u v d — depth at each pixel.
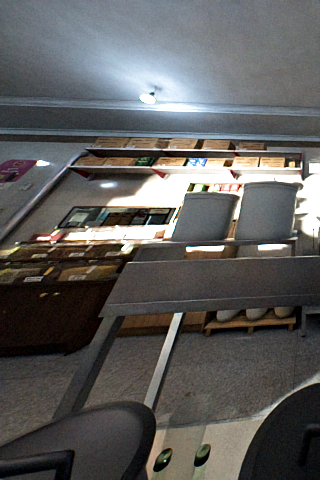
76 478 0.223
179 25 1.648
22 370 1.109
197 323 1.498
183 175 2.748
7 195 2.374
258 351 1.241
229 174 2.749
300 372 1.051
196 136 3.209
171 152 2.673
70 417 0.296
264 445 0.254
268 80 2.272
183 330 1.498
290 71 2.149
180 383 0.991
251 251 2.210
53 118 2.761
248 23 1.643
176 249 0.742
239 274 0.555
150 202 2.467
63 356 1.229
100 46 1.820
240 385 0.971
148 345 1.330
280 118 2.870
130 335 1.457
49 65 2.014
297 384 0.970
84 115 2.705
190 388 0.958
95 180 2.590
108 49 1.851
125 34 1.714
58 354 1.250
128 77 2.189
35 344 1.252
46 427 0.282
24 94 2.422
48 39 1.745
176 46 1.834
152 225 2.283
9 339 1.256
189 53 1.909
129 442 0.260
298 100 2.634
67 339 1.278
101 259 1.726
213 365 1.119
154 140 2.706
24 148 2.807
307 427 0.250
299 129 3.195
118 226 2.245
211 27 1.670
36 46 1.808
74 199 2.411
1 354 1.243
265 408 0.842
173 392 0.936
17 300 1.375
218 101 2.623
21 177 2.531
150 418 0.292
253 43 1.820
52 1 1.461
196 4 1.499
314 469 0.227
